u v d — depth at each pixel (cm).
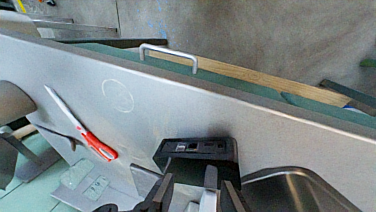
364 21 57.1
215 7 70.6
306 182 13.9
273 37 71.0
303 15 62.2
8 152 36.1
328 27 62.0
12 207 39.0
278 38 70.6
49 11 101.1
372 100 49.7
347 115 22.8
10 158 36.3
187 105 13.7
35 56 16.1
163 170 17.0
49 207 41.0
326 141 11.4
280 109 11.7
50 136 33.9
